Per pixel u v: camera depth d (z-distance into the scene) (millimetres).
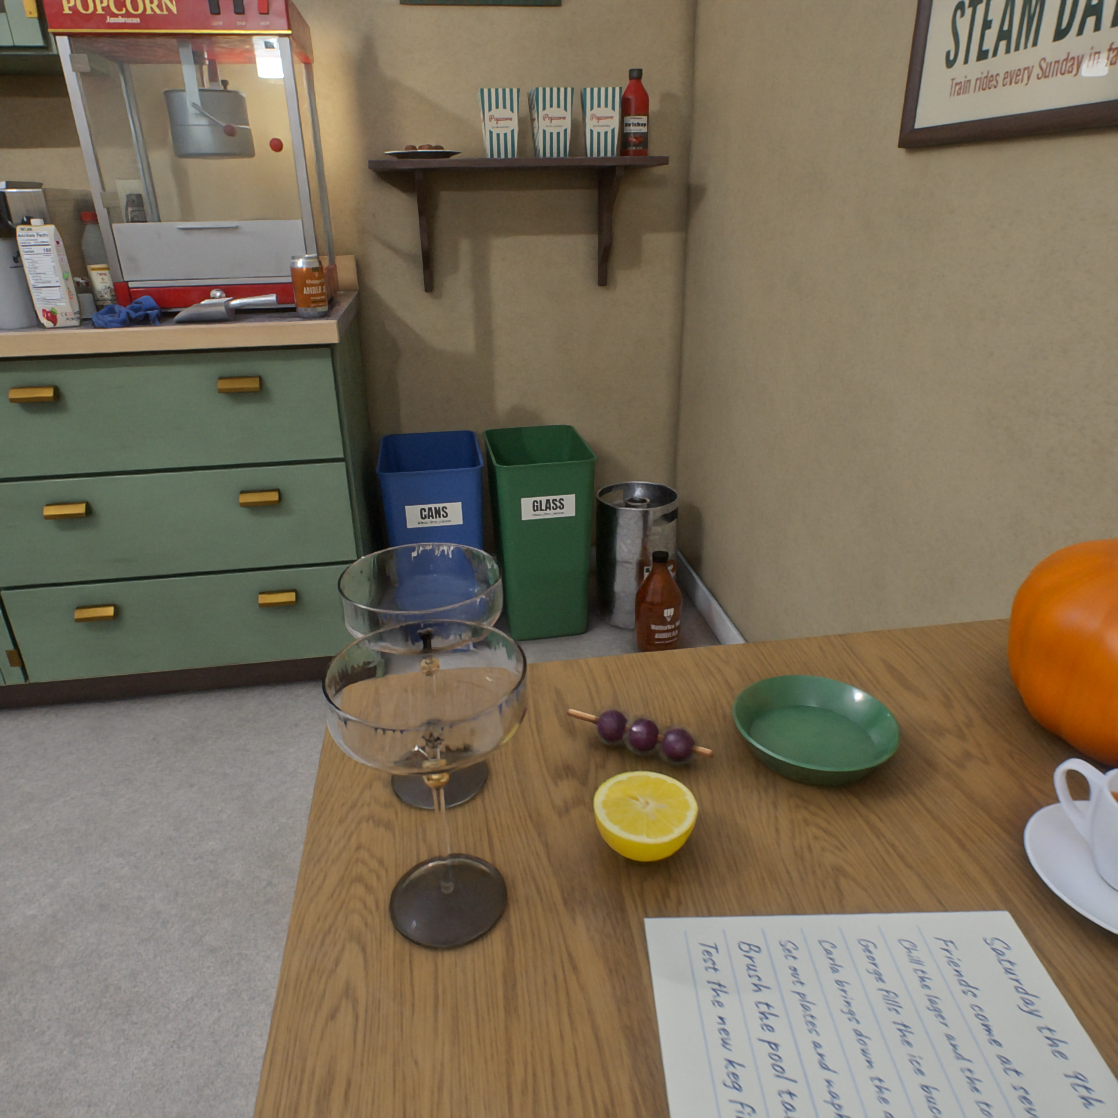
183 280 1726
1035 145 961
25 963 1320
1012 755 594
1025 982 422
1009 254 1018
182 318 1647
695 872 497
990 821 533
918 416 1238
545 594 2195
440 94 2054
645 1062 389
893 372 1297
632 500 2286
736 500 2045
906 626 1316
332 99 2023
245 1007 1241
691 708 656
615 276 2299
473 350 2323
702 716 646
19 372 1620
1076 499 940
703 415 2251
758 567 1933
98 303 1806
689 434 2392
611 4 2030
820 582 1613
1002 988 419
